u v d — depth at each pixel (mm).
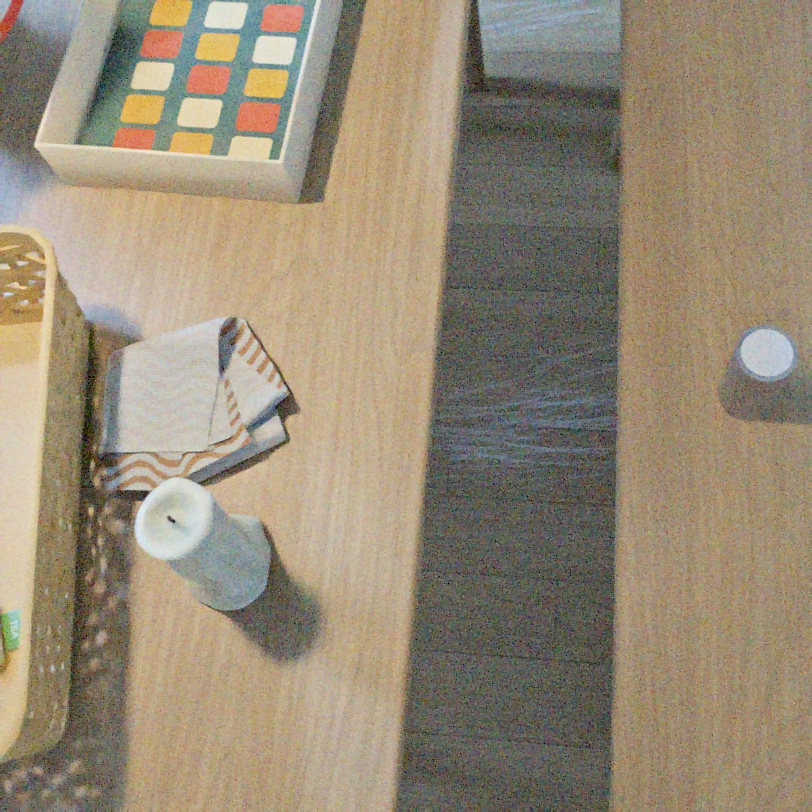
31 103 809
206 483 690
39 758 642
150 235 757
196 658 652
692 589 917
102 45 807
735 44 1097
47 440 619
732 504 938
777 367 871
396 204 744
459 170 1566
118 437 684
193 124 777
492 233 1525
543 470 1400
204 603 663
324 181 756
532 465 1404
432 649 1339
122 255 754
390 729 626
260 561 647
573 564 1355
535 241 1514
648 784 868
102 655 659
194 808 622
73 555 669
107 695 651
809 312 990
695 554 927
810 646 890
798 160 1044
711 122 1069
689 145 1063
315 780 620
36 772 639
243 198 758
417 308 715
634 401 980
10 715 650
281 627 653
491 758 1287
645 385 984
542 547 1366
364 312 718
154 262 750
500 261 1509
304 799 618
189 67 795
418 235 734
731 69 1087
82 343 709
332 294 726
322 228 744
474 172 1562
